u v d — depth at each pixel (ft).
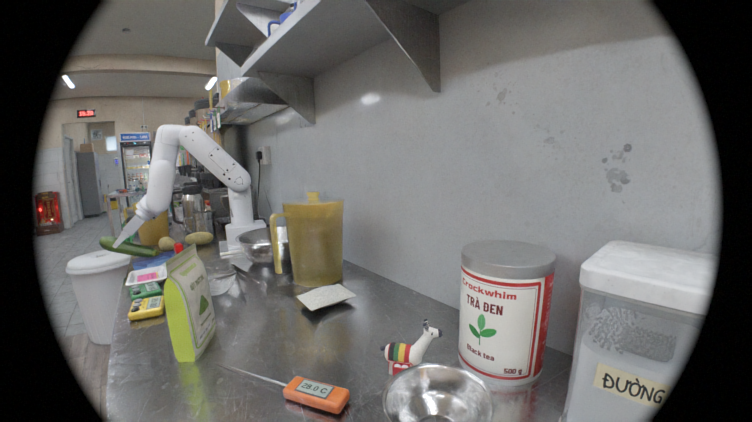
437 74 1.907
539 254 1.300
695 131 0.960
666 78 1.016
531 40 1.442
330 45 2.342
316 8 1.726
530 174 1.555
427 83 1.872
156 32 10.925
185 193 4.410
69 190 20.137
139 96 20.450
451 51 1.836
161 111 21.549
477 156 1.795
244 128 5.612
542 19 1.379
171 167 3.052
